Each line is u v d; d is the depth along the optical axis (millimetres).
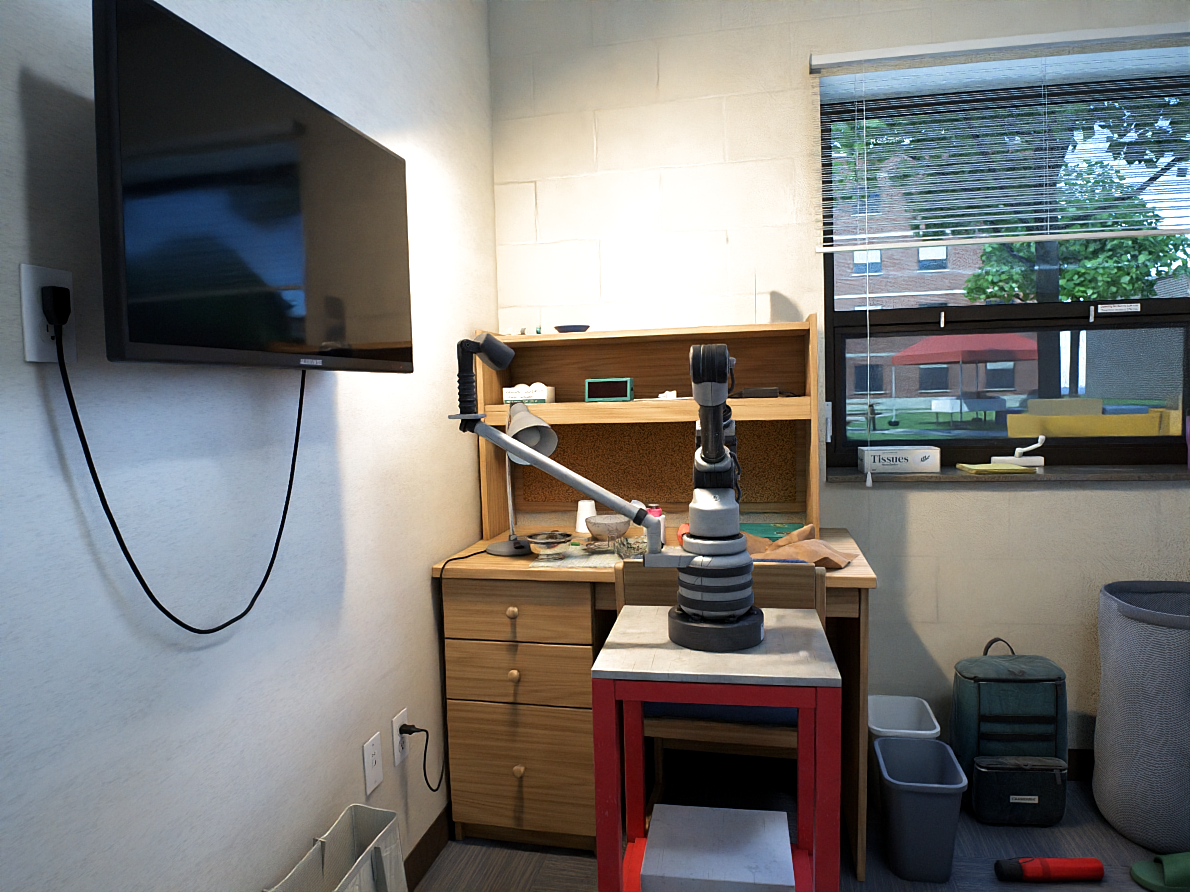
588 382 2169
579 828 1873
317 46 1433
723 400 1258
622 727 2192
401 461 1767
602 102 2314
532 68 2356
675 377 2314
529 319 2416
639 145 2298
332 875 1368
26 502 844
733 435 1574
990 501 2148
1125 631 1822
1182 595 1993
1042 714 1948
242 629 1209
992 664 1992
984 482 2148
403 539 1770
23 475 841
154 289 847
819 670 1199
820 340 2223
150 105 838
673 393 2186
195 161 910
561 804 1879
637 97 2289
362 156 1307
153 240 845
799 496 2257
